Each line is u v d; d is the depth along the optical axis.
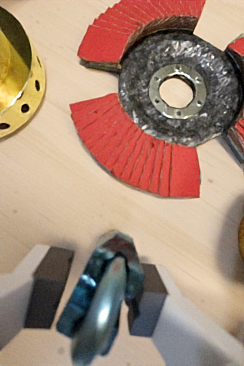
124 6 0.081
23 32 0.072
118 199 0.080
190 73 0.084
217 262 0.078
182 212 0.080
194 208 0.080
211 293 0.076
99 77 0.086
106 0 0.092
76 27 0.089
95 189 0.080
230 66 0.082
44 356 0.071
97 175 0.081
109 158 0.072
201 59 0.085
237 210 0.081
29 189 0.079
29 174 0.080
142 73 0.084
